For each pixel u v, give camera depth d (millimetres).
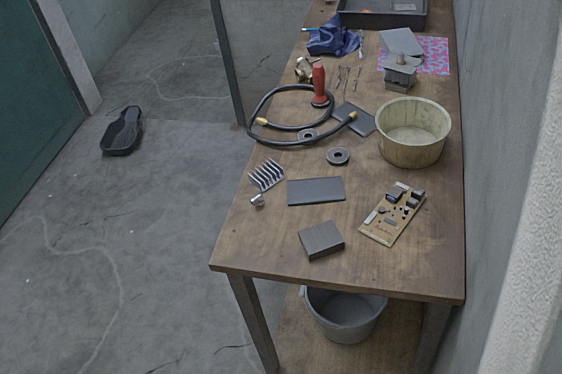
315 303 1529
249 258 950
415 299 868
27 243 2170
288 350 1509
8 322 1873
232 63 2288
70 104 2651
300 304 1622
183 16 3615
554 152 435
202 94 2838
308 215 1010
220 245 980
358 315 1562
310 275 907
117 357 1725
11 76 2189
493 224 683
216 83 2902
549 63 469
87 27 3006
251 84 2367
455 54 1368
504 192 633
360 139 1155
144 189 2334
